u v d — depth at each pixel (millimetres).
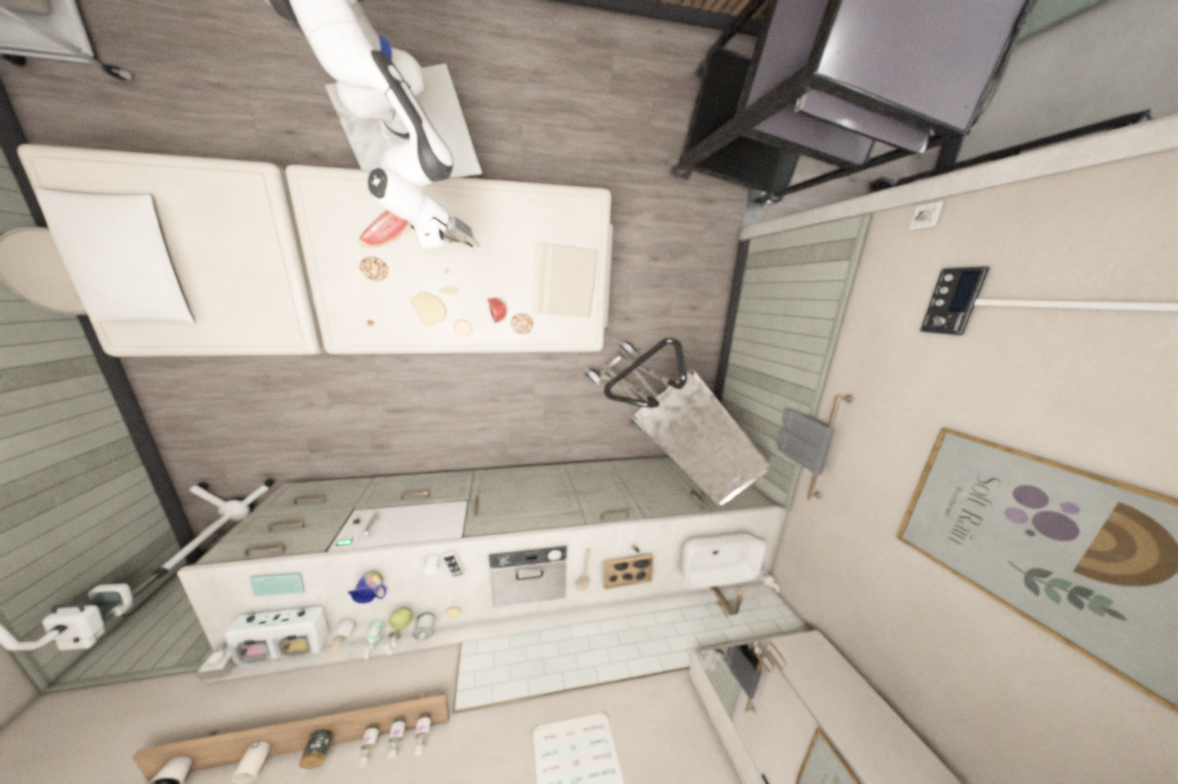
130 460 1924
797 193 2266
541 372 2356
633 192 2086
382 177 801
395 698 1538
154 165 1144
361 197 1273
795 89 1180
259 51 1600
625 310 2318
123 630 1804
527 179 1964
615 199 2081
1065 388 995
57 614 1341
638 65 1880
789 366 1939
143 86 1570
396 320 1431
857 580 1621
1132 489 885
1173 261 827
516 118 1860
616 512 1904
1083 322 959
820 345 1744
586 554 1839
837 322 1639
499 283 1457
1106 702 950
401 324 1440
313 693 1550
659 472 2417
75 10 1393
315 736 1316
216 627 1598
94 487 1755
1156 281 849
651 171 2065
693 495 2143
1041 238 1026
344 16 710
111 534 1816
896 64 1145
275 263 1294
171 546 2133
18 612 1462
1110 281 913
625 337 2381
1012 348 1094
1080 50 1773
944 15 1121
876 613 1542
